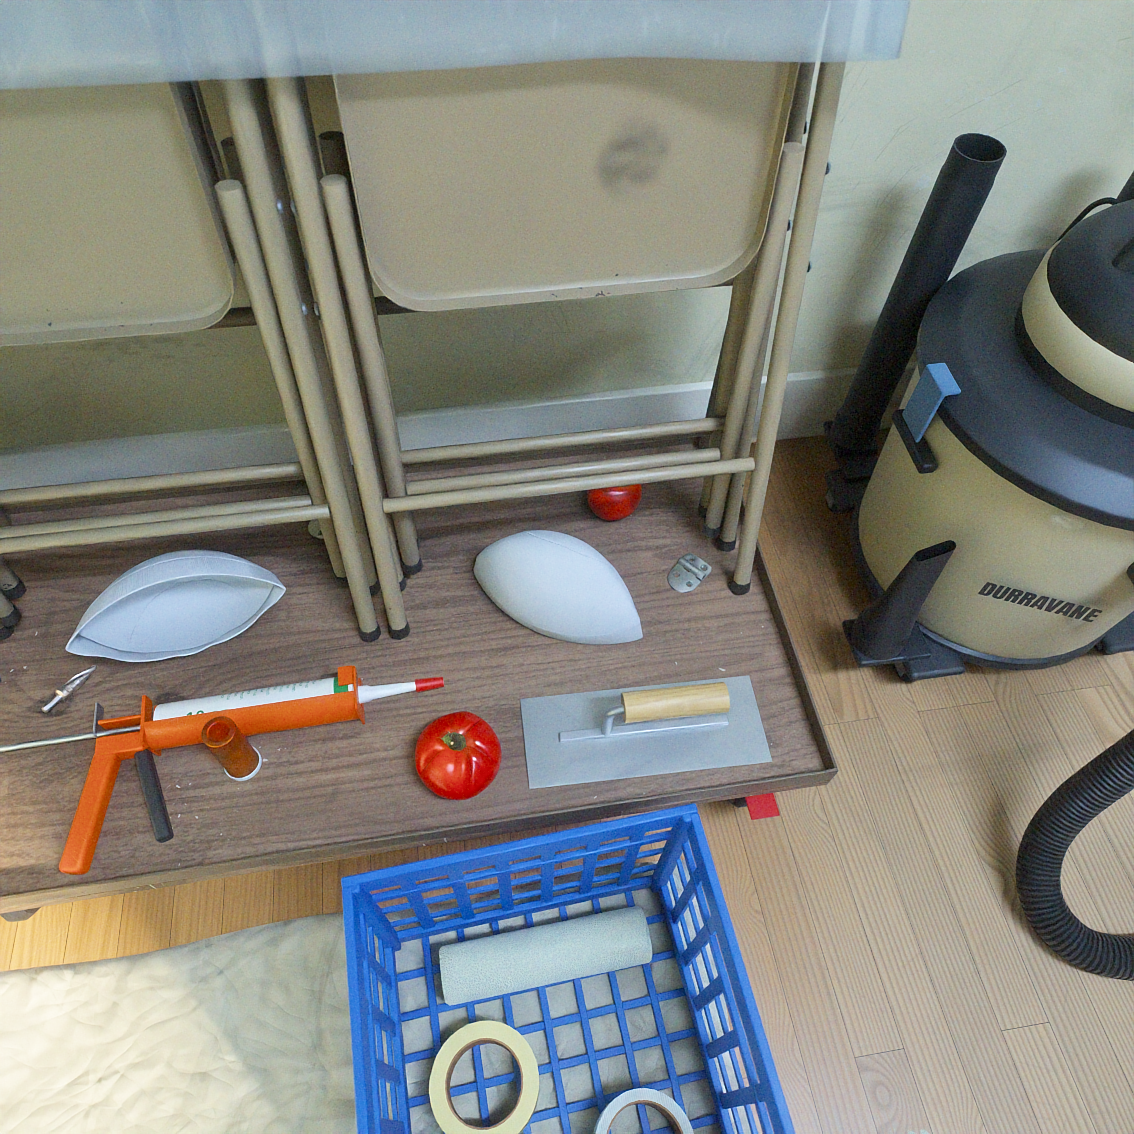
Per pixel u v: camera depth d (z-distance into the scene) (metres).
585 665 1.055
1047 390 0.890
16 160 0.662
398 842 0.919
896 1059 0.950
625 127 0.716
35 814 0.937
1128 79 1.027
